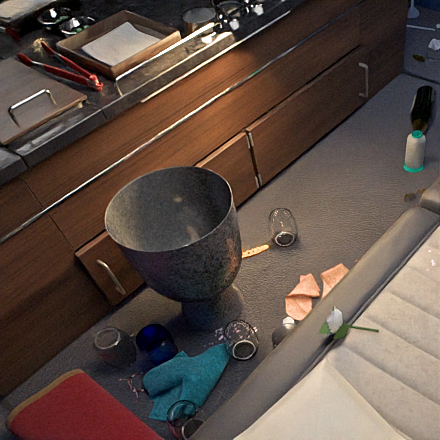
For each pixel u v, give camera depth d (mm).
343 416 628
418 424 724
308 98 1551
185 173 1134
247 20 1218
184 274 1033
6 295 1073
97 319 1320
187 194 1183
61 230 1103
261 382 776
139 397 1192
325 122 1690
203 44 1157
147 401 1185
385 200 1556
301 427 618
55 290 1168
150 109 1133
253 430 642
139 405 1180
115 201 1073
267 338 1275
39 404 1118
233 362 1238
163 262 992
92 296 1267
